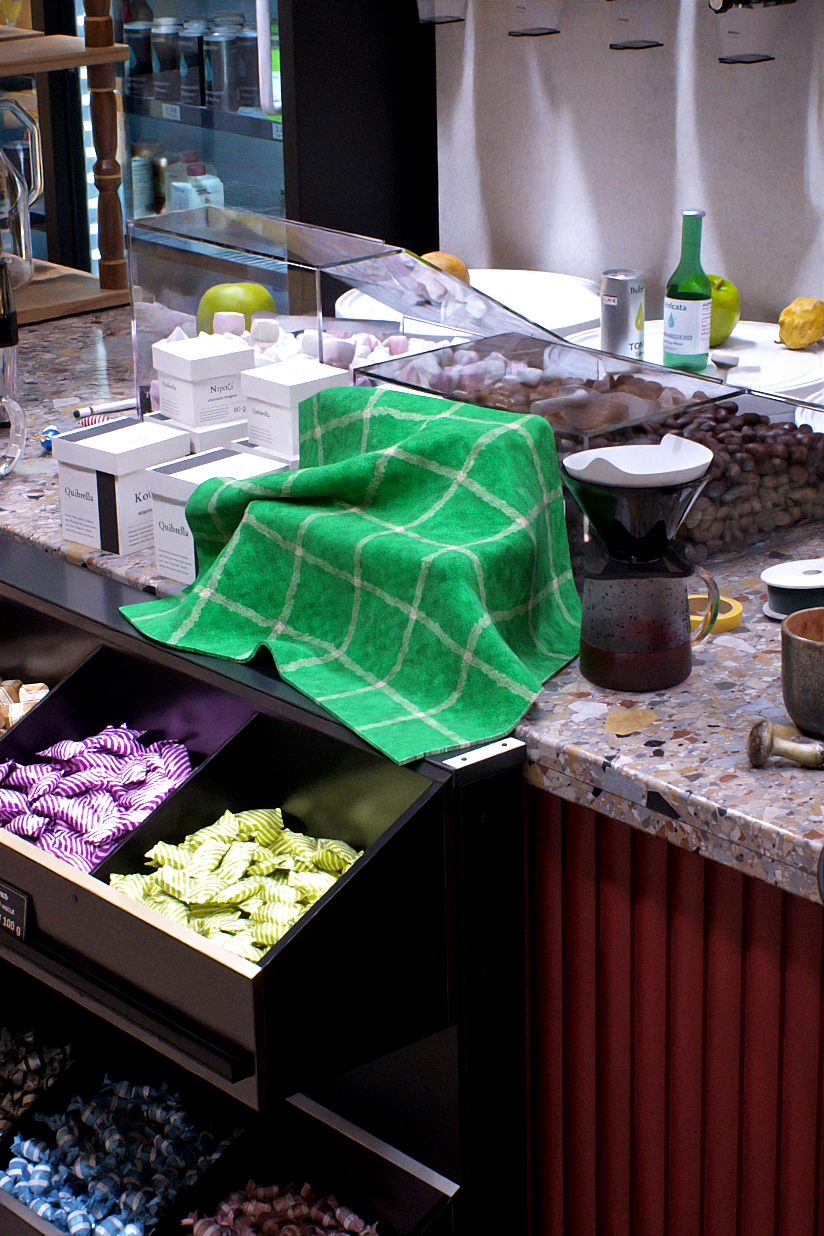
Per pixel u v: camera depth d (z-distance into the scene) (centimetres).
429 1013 203.6
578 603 226.4
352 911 195.8
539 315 395.4
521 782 204.2
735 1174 203.2
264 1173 227.1
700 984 201.2
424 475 220.9
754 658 217.2
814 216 379.3
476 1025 207.4
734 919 196.4
